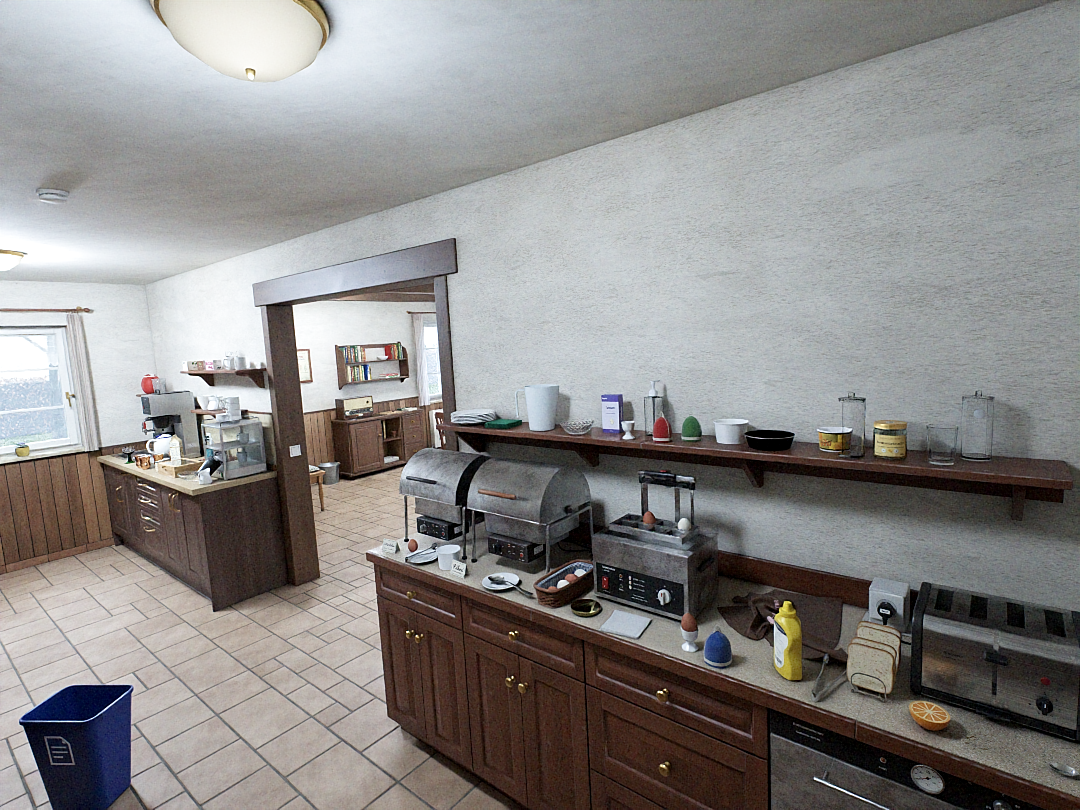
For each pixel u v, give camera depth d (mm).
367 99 1691
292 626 3702
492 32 1360
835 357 1759
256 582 4192
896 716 1288
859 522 1773
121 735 2323
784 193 1795
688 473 2126
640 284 2157
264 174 2352
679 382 2104
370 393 8261
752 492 1979
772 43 1487
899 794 1252
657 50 1491
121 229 3205
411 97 1694
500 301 2628
